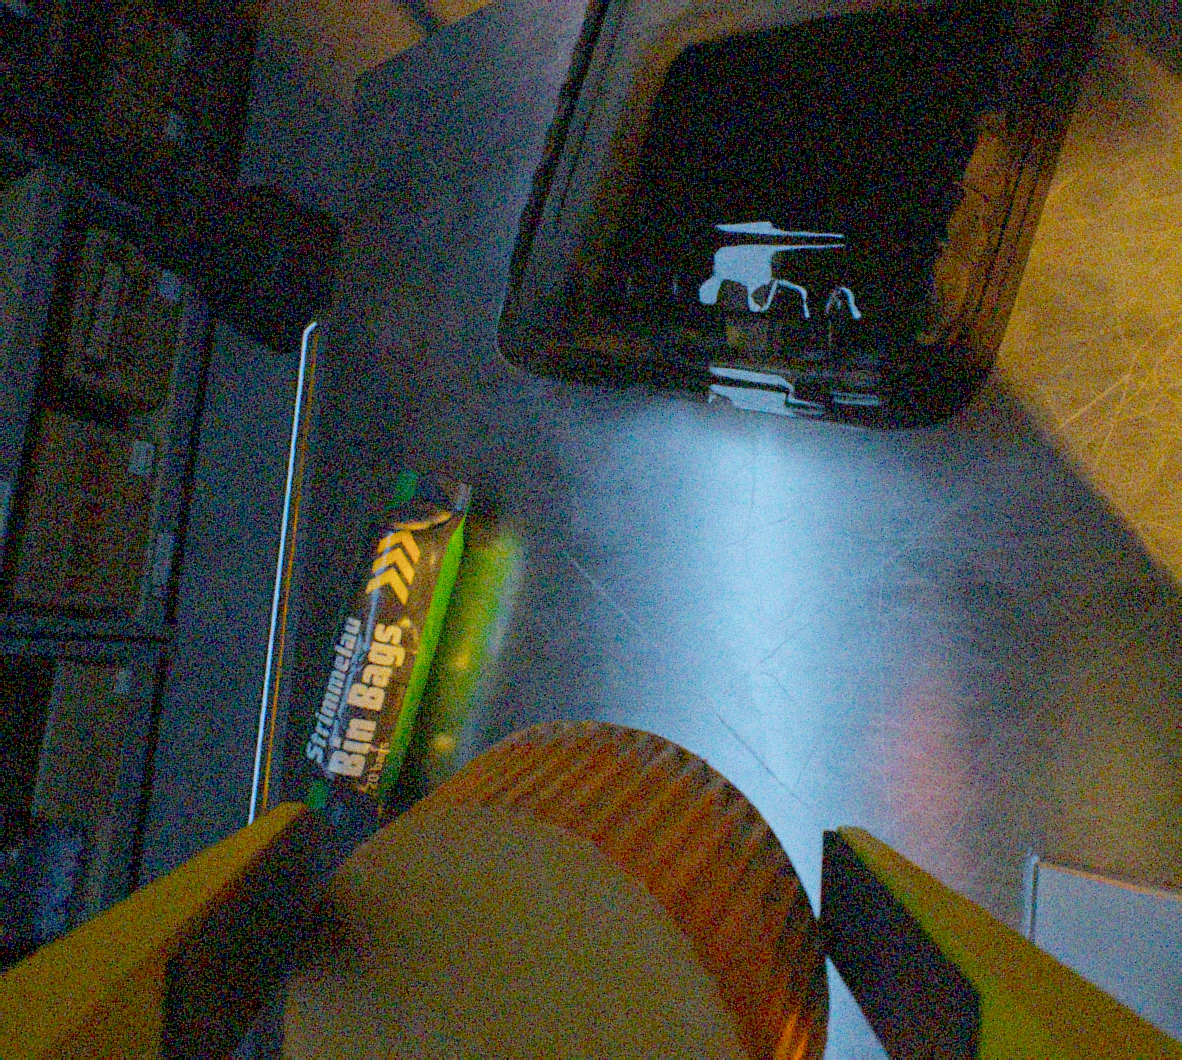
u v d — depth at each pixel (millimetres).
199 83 2267
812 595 283
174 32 2267
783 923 78
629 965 64
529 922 69
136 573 1982
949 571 260
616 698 319
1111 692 230
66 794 1784
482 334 401
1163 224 244
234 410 2092
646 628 318
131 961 54
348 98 2068
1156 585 229
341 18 2161
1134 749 224
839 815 264
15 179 2132
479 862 71
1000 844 238
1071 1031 51
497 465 379
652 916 64
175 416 2069
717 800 87
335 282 479
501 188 413
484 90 436
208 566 2024
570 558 345
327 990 77
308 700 422
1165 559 228
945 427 269
